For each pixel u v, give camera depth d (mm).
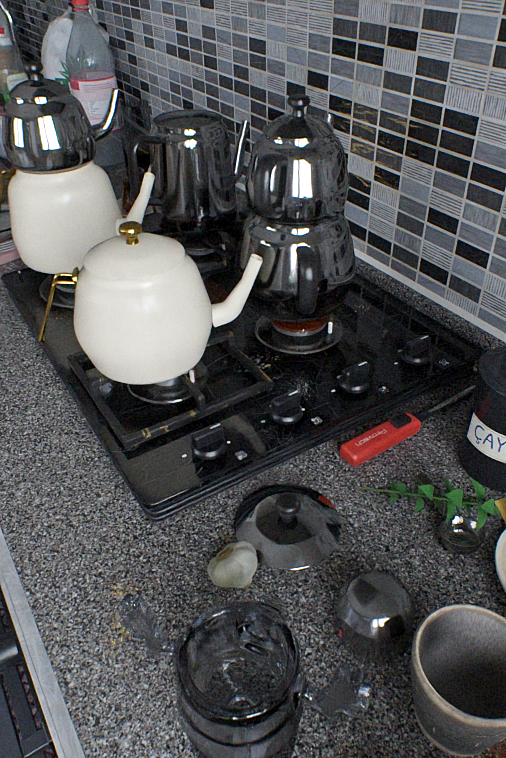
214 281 950
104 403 699
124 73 1538
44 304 906
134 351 642
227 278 957
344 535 611
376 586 500
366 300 894
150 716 479
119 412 708
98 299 628
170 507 619
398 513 632
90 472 688
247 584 560
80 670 509
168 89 1360
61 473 688
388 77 802
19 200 852
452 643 469
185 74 1269
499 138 693
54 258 882
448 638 466
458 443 711
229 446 659
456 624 458
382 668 504
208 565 566
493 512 569
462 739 411
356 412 702
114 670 508
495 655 456
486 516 586
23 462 703
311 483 667
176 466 637
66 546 609
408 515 630
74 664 513
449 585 564
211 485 639
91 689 496
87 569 587
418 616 540
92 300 632
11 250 1139
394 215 882
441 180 786
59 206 845
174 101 1355
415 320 849
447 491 600
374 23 791
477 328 806
